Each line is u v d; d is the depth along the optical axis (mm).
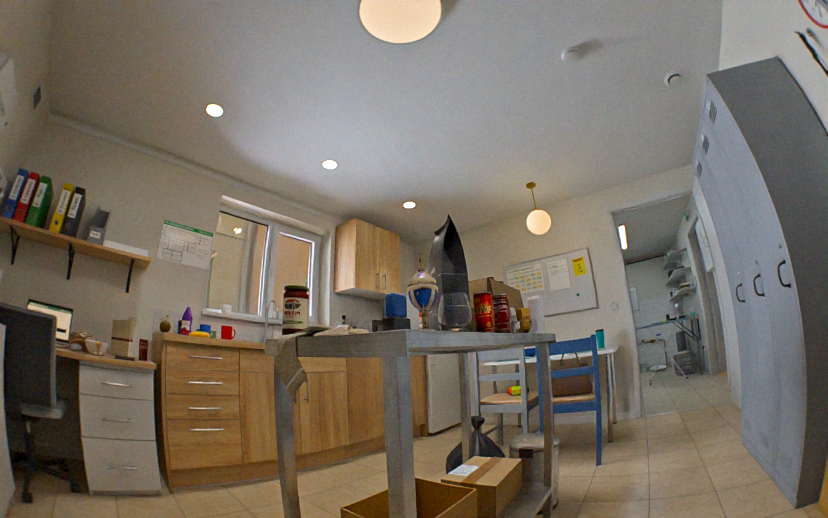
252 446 1531
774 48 575
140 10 859
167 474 1089
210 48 1226
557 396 1879
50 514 399
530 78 1609
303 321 806
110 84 1196
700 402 1990
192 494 1121
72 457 927
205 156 2105
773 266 708
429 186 2838
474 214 3444
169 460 1132
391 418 492
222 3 999
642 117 1812
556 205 3198
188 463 1199
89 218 1418
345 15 1203
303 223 2991
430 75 1615
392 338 515
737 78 737
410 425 499
